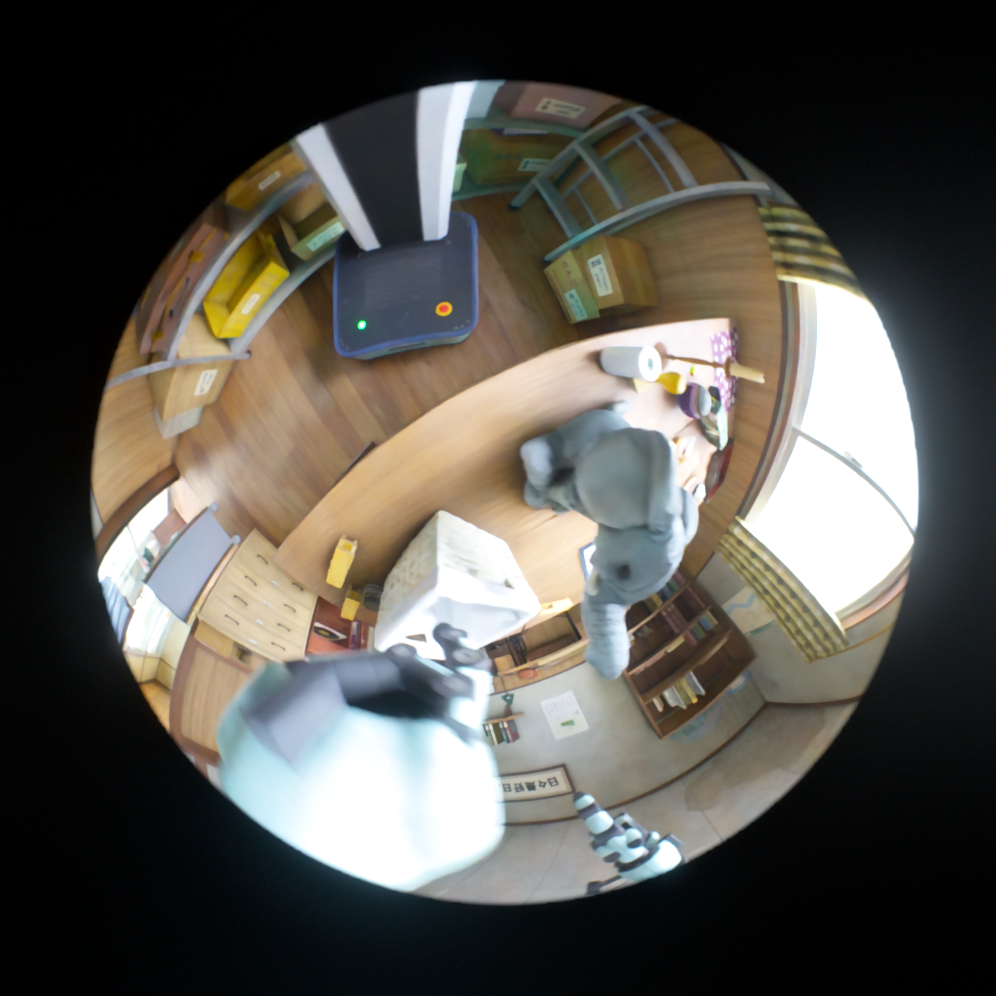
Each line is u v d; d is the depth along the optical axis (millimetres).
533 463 223
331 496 222
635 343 220
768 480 377
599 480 174
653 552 130
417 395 789
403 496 259
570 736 760
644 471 146
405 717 58
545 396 241
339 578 259
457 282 394
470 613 293
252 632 370
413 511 276
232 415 378
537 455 224
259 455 573
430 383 778
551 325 749
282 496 744
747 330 188
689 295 297
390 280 324
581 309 611
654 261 293
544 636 1613
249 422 464
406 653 81
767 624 323
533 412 249
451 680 66
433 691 58
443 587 165
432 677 65
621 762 406
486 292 599
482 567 244
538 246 475
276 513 767
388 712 54
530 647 1576
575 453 217
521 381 224
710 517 792
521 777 521
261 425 514
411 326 443
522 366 214
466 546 257
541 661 1116
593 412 225
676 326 207
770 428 280
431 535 256
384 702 58
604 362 222
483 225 367
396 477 243
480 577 246
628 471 156
